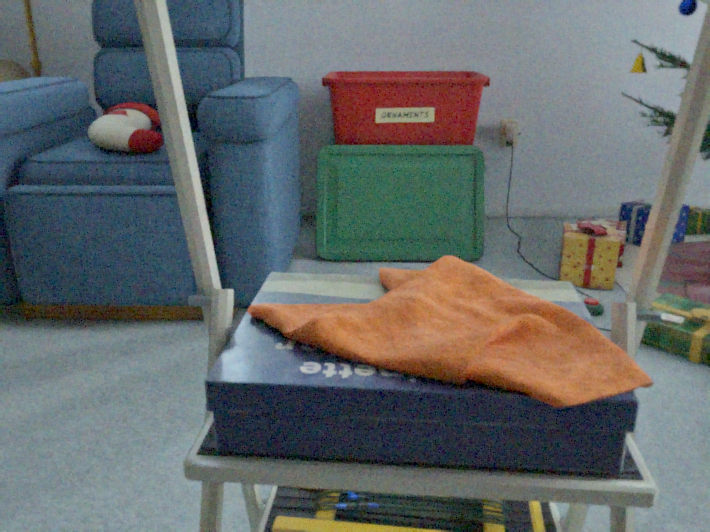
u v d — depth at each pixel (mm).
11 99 1782
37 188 1702
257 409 505
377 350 532
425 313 591
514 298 625
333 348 535
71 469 1273
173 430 1394
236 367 521
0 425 1414
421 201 2369
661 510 1161
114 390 1548
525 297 624
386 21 2680
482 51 2707
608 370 504
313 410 501
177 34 2222
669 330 1694
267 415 510
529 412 484
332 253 2368
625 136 2800
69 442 1356
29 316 1919
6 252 1807
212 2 2205
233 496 1199
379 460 515
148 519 1144
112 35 2229
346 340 542
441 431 500
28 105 1858
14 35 2737
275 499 835
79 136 2231
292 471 514
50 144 2029
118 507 1173
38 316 1918
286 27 2698
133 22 2211
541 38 2684
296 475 515
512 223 2827
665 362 1666
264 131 1666
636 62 2071
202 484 583
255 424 514
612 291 2107
